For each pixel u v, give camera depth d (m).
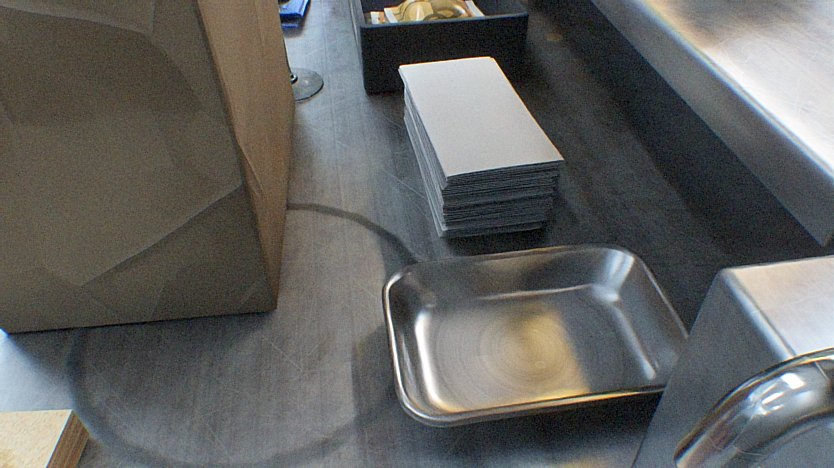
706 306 0.217
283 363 0.375
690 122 0.574
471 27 0.585
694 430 0.111
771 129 0.293
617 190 0.499
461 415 0.314
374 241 0.456
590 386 0.360
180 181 0.332
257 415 0.349
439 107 0.482
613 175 0.514
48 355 0.381
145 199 0.340
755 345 0.193
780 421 0.097
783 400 0.097
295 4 0.742
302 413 0.349
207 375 0.369
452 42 0.592
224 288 0.389
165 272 0.376
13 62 0.283
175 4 0.269
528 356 0.376
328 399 0.356
